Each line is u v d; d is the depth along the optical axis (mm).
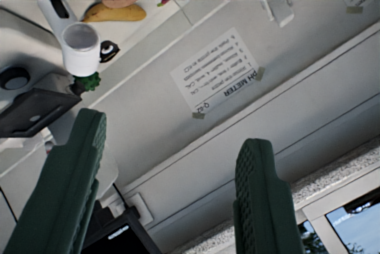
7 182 1037
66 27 485
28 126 581
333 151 747
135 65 847
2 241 1051
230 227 704
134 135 897
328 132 749
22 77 568
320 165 757
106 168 614
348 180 781
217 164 784
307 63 758
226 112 818
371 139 713
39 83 639
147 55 836
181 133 856
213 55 822
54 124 631
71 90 641
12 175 1030
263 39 785
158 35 825
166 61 862
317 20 748
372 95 680
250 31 794
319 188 647
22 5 520
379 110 716
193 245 748
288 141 733
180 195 815
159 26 824
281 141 738
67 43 477
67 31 481
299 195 658
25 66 575
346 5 729
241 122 763
